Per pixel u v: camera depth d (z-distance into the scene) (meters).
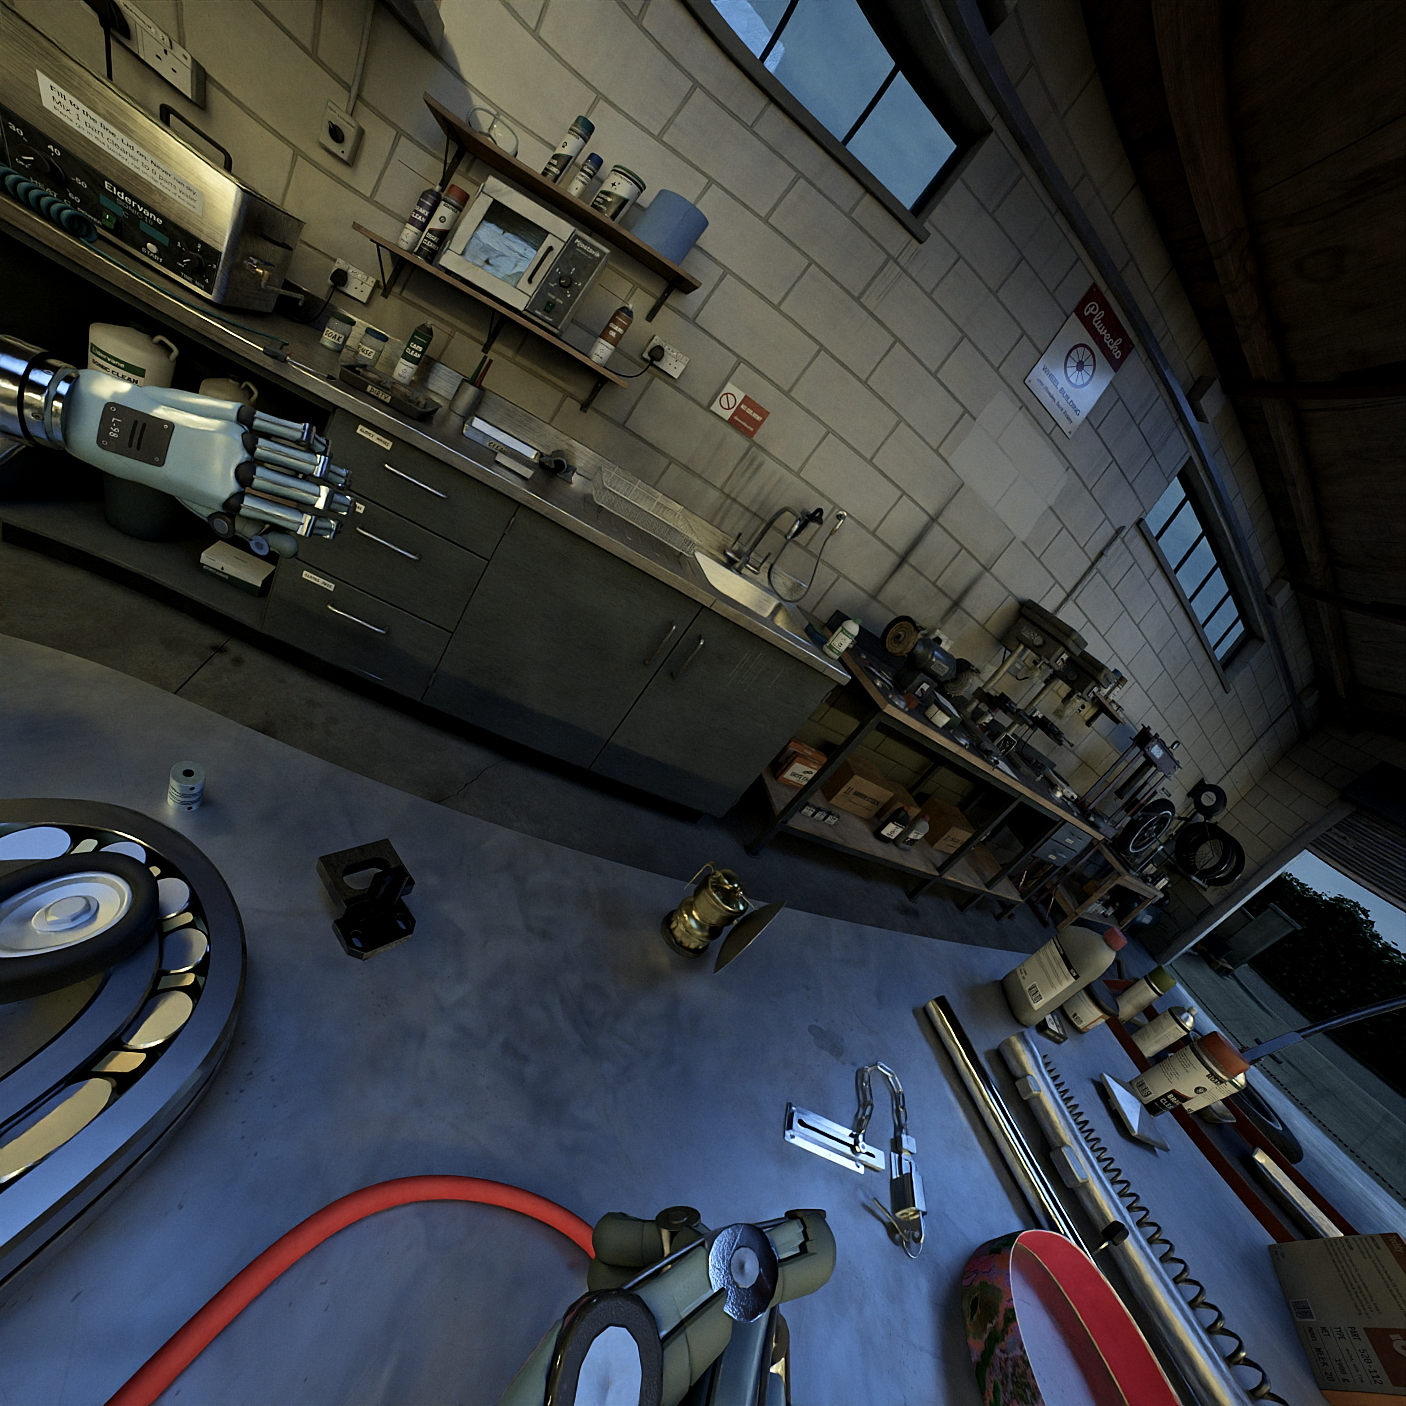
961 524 2.434
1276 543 3.017
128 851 0.238
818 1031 0.556
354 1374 0.198
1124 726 3.573
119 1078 0.186
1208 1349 0.423
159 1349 0.179
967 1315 0.351
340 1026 0.296
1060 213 1.755
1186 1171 0.698
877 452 2.181
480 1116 0.304
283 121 1.223
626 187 1.383
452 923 0.419
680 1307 0.093
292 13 1.148
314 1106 0.251
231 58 1.163
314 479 1.270
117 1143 0.170
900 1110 0.504
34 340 1.071
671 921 0.557
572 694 1.782
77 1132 0.170
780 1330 0.121
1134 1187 0.596
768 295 1.786
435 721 1.801
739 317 1.811
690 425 1.984
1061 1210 0.454
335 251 1.403
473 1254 0.239
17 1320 0.179
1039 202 1.722
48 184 0.939
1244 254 1.707
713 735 1.991
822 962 0.663
